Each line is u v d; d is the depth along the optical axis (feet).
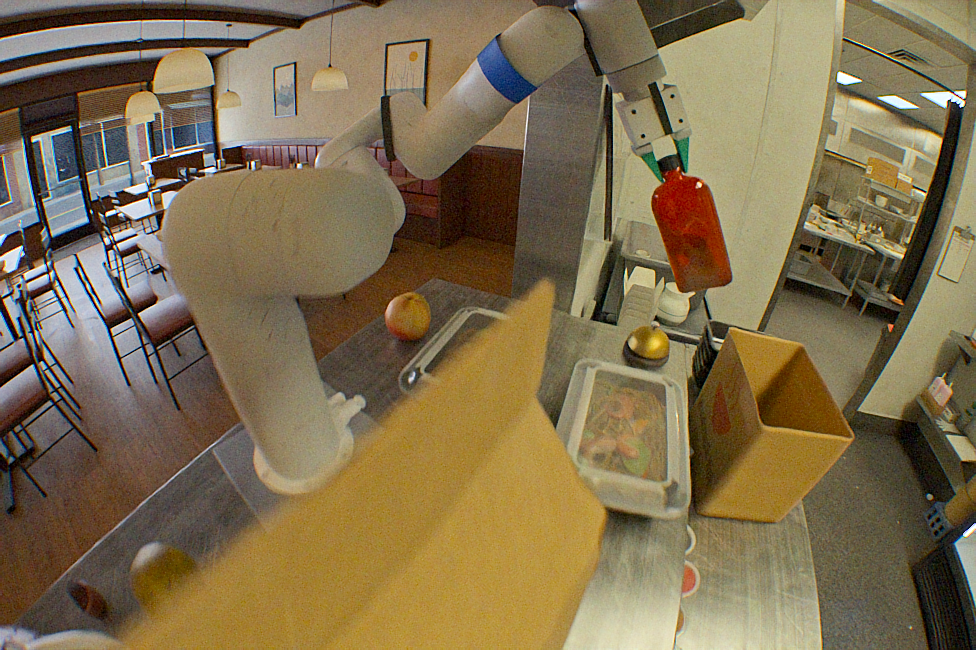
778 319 9.826
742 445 1.439
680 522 1.034
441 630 0.224
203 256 0.592
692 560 1.422
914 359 4.360
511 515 0.340
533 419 0.423
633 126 1.323
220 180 0.622
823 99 3.797
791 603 1.064
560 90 1.791
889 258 9.489
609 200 2.269
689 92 4.658
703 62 4.374
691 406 2.541
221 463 0.963
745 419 1.513
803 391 1.789
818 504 3.966
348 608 0.166
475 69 1.198
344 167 1.481
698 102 4.668
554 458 0.426
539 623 0.301
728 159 4.835
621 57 1.149
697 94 4.622
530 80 1.156
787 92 4.020
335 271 0.690
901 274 4.562
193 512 0.782
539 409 0.438
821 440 1.243
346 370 1.627
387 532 0.194
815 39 3.458
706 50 4.274
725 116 4.588
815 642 0.817
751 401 1.506
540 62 1.100
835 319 10.141
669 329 3.431
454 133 1.486
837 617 2.210
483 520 0.311
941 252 3.548
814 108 3.922
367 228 0.808
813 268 12.804
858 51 7.821
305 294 0.726
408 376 1.436
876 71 8.527
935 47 4.424
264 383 0.788
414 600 0.222
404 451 0.191
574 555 0.381
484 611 0.263
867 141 13.013
